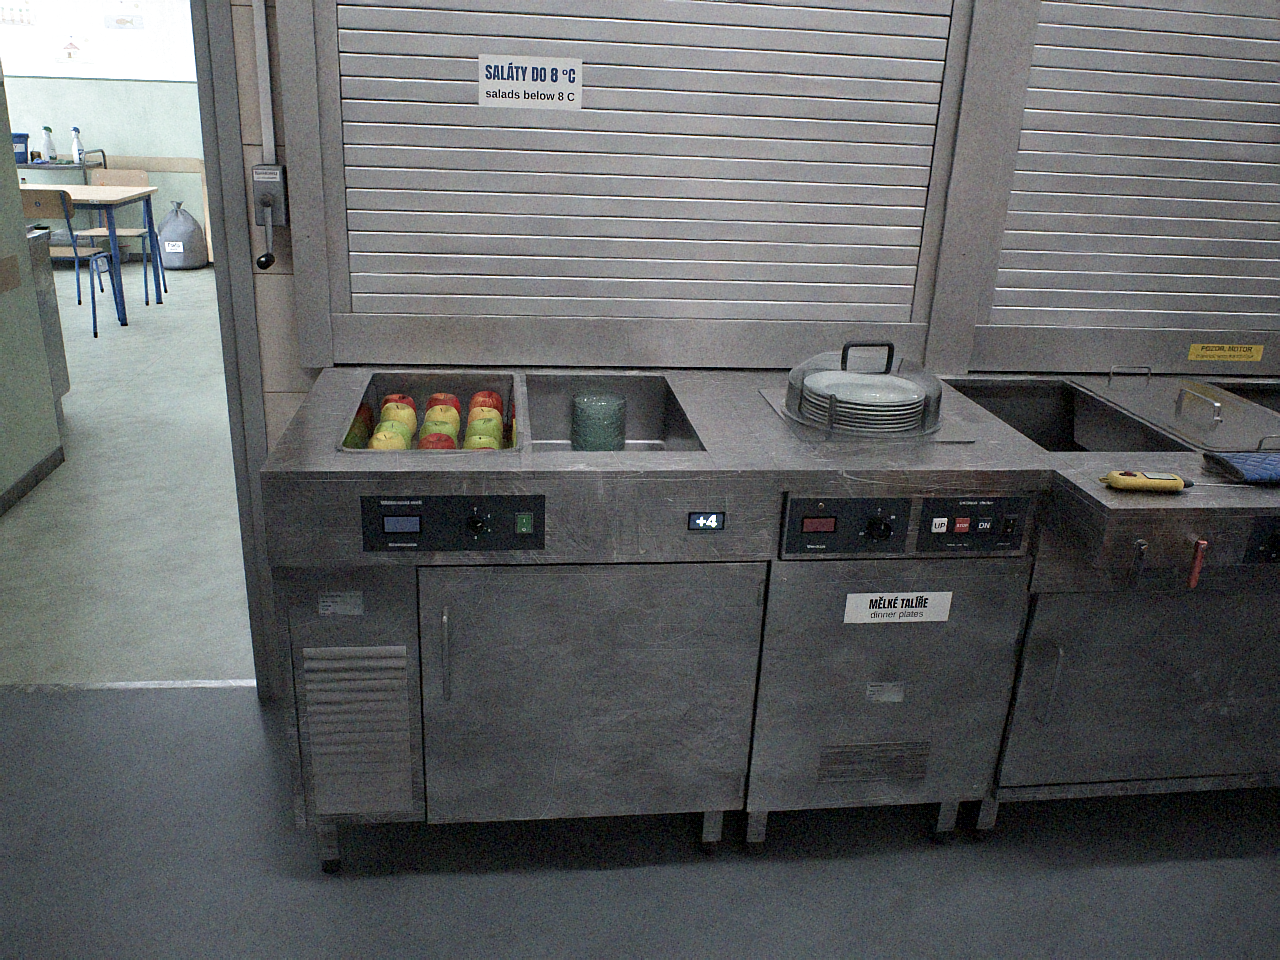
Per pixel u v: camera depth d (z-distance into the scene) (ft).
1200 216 7.739
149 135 26.322
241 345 7.278
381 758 6.078
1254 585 6.363
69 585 10.021
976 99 7.158
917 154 7.308
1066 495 5.758
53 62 25.436
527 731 6.096
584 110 6.926
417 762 6.144
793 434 6.282
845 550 5.909
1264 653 6.580
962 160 7.300
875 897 6.551
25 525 11.287
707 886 6.583
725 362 7.670
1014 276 7.727
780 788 6.478
